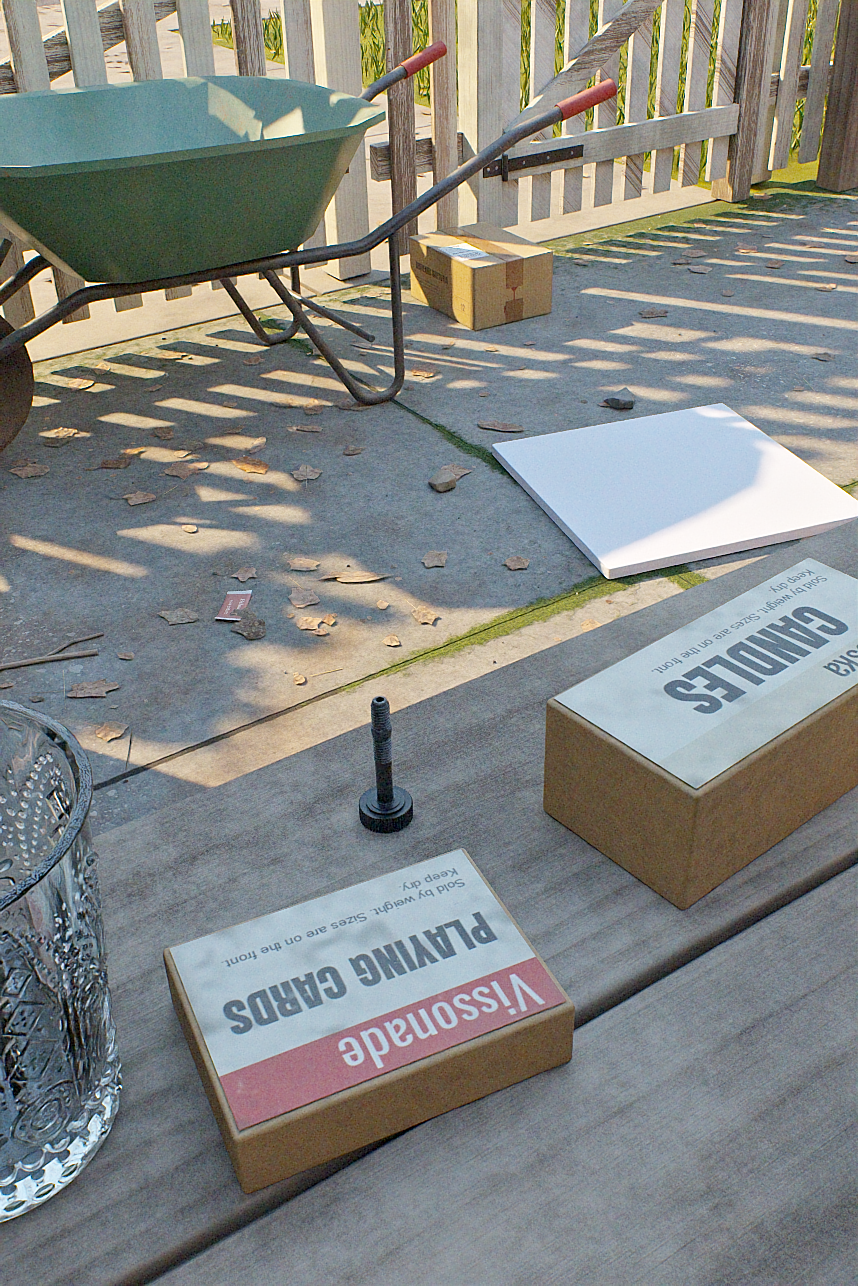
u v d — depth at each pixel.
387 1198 0.303
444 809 0.417
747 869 0.391
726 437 2.437
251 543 2.192
